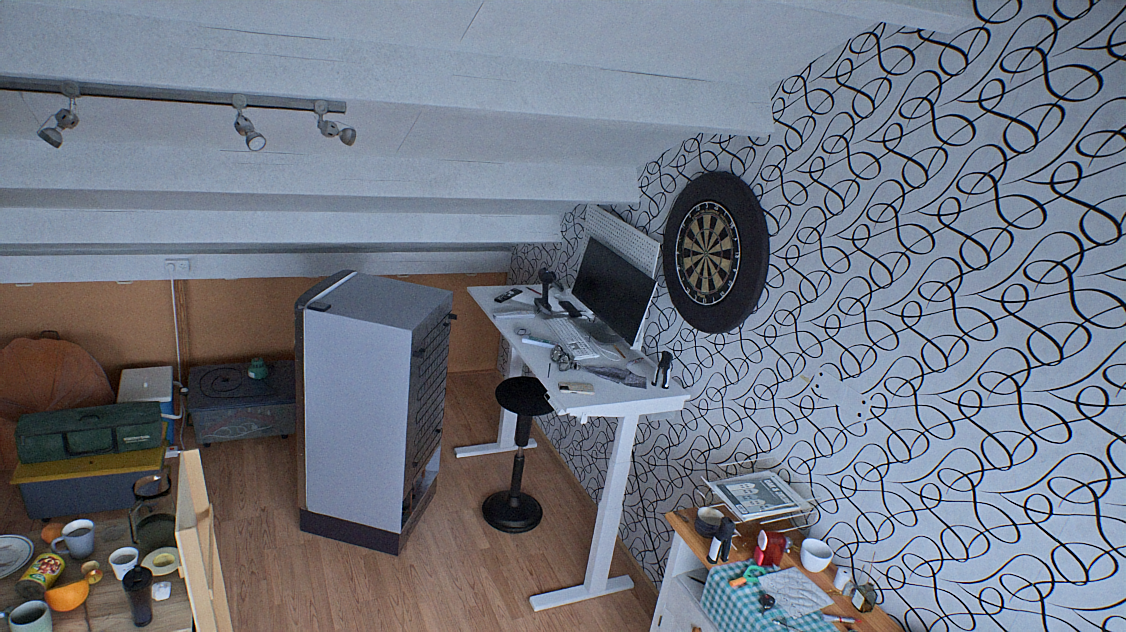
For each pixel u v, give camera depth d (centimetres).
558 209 414.6
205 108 233.6
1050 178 174.1
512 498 380.9
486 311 366.2
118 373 438.2
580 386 299.7
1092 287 166.8
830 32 221.3
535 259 469.1
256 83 187.3
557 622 324.5
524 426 362.2
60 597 184.0
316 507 348.2
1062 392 174.1
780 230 260.1
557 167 330.9
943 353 202.9
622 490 317.9
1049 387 176.8
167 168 263.5
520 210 408.5
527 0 186.6
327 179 287.2
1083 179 167.4
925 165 204.9
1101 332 165.6
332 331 307.7
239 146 271.4
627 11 197.0
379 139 276.2
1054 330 175.1
